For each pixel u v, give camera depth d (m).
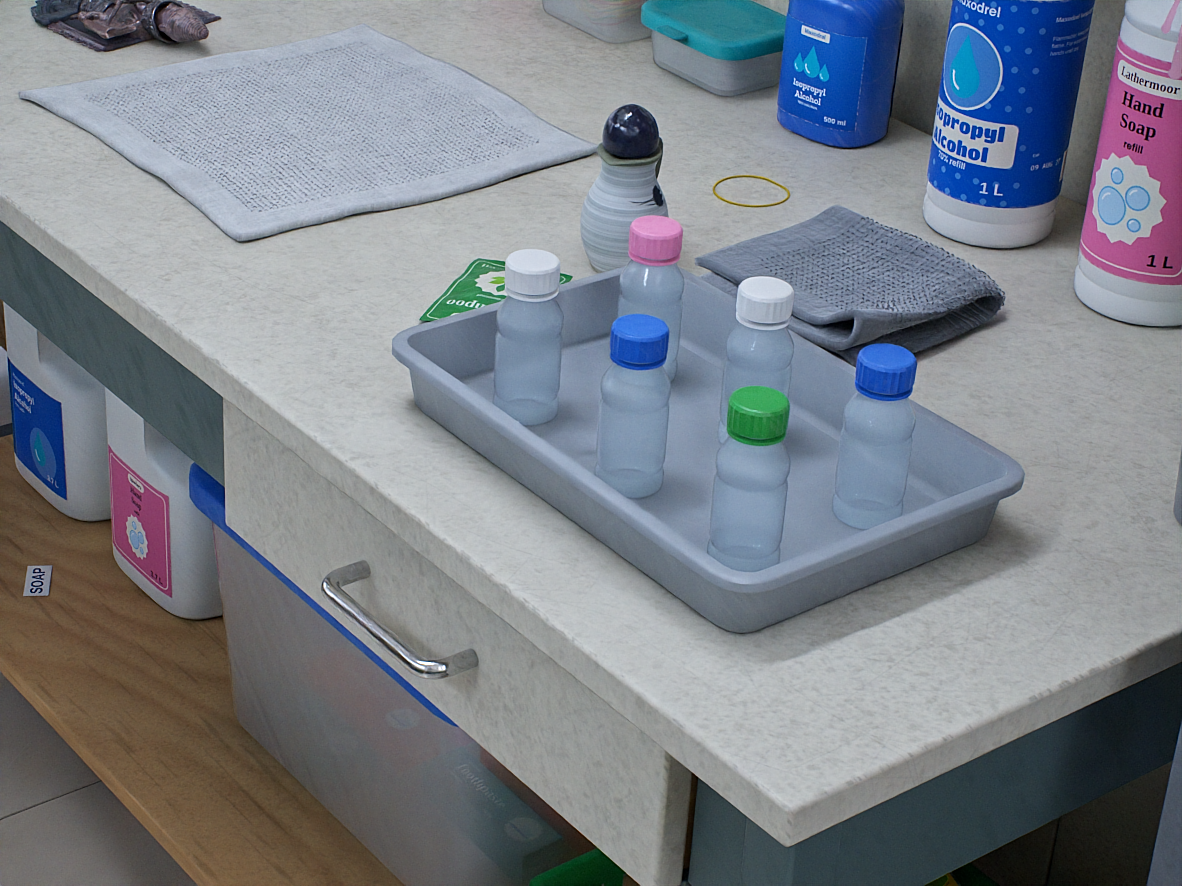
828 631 1.122
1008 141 1.475
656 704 1.065
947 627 1.131
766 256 1.435
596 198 1.428
